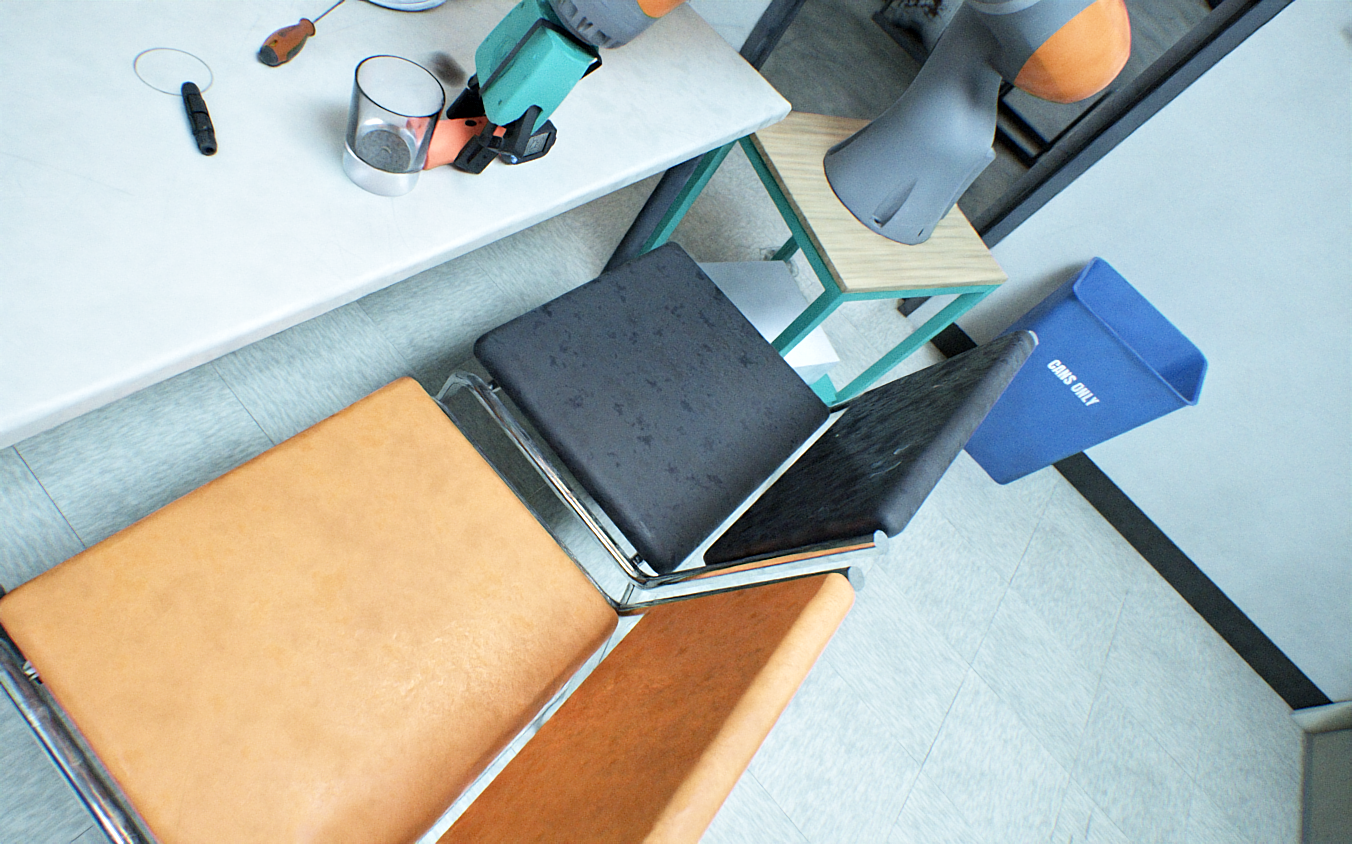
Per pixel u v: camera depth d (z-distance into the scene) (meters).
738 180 2.351
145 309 0.553
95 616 0.668
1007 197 2.136
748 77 1.140
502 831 0.573
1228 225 1.739
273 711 0.687
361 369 1.445
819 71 3.023
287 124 0.704
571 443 0.984
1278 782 1.928
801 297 1.738
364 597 0.772
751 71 1.155
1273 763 1.959
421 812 0.694
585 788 0.556
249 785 0.651
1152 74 1.813
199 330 0.562
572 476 1.518
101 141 0.611
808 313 1.246
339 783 0.679
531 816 0.567
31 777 0.946
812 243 1.224
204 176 0.635
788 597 0.639
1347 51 1.499
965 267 1.366
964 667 1.688
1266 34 1.562
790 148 1.326
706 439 1.084
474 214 0.745
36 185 0.568
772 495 0.945
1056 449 1.928
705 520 1.007
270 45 0.717
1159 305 1.896
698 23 1.165
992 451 2.050
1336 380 1.736
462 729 0.745
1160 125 1.739
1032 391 1.900
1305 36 1.527
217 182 0.638
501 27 0.707
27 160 0.575
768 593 0.671
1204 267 1.803
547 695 0.801
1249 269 1.749
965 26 1.127
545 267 1.797
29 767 0.950
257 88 0.712
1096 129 1.932
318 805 0.664
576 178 0.841
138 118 0.638
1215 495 2.005
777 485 0.975
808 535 0.764
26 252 0.538
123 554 0.702
